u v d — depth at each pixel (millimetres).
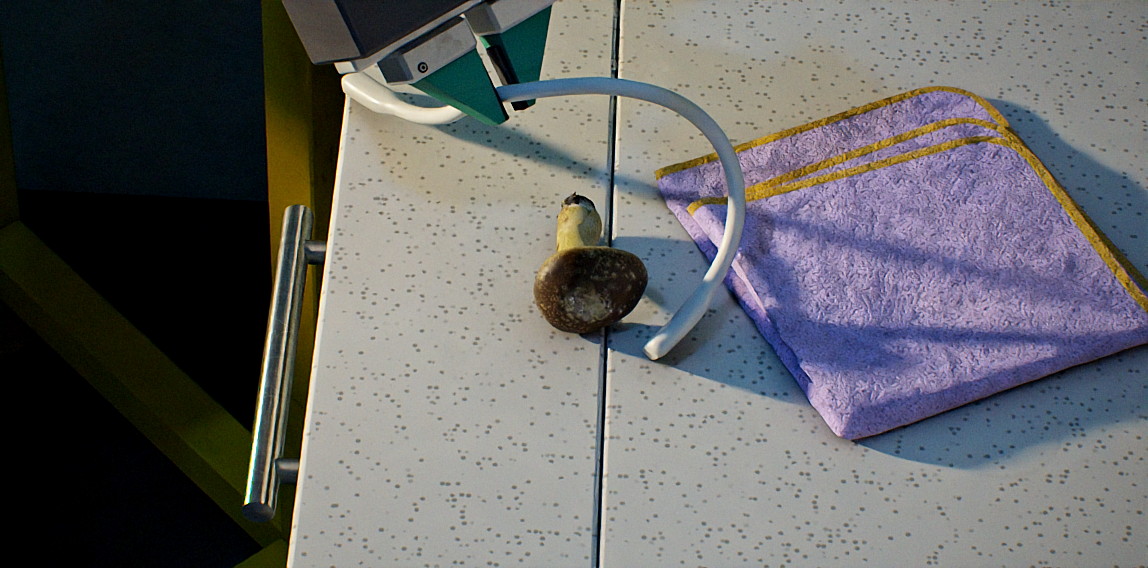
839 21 1261
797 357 1120
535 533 1072
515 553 1065
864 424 1102
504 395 1115
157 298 2330
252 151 2239
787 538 1074
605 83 1107
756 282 1142
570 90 1109
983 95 1233
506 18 1120
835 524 1079
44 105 2215
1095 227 1176
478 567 1061
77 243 2294
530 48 1129
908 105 1222
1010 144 1203
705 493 1087
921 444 1106
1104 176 1204
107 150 2243
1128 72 1246
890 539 1076
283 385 1187
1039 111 1228
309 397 1112
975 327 1135
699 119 1116
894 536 1077
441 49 1107
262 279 2313
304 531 1069
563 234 1152
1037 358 1124
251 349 2300
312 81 1628
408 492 1082
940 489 1092
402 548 1065
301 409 1811
